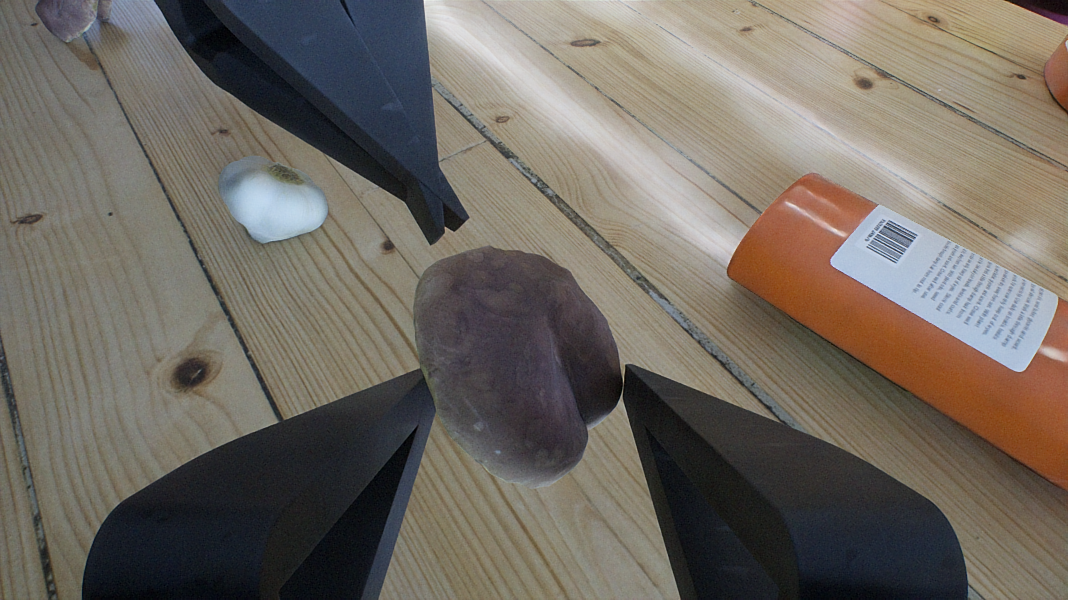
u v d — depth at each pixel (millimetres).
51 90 381
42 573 211
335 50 112
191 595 67
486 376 114
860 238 252
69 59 402
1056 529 229
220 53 130
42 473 232
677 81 406
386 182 135
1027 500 235
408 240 311
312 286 291
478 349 115
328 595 100
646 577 214
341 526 110
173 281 291
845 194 274
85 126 360
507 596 209
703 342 276
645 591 211
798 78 411
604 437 246
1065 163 361
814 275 248
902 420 254
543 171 347
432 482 233
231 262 299
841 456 86
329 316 280
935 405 236
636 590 211
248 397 254
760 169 352
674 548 112
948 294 235
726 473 86
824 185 277
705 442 94
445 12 455
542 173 345
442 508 227
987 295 236
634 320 283
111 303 282
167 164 342
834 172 352
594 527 224
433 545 219
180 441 241
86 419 246
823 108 390
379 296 288
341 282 293
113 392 254
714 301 291
